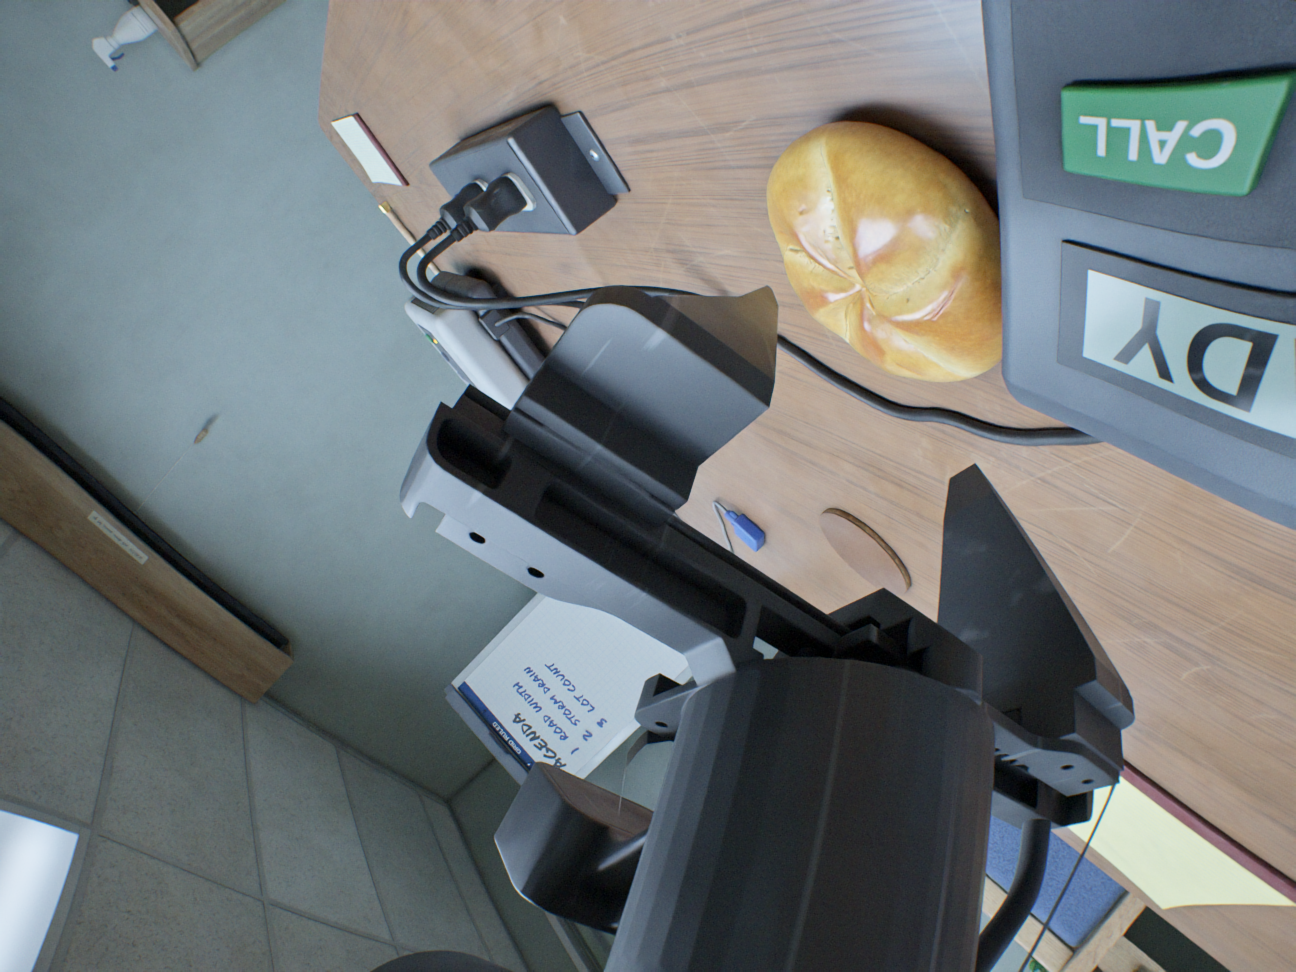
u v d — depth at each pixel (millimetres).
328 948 1753
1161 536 219
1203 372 104
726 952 70
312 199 2140
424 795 3419
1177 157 85
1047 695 126
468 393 99
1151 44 82
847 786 80
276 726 2656
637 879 92
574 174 378
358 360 2487
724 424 97
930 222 177
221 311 2123
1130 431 130
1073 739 117
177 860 1502
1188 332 103
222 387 2232
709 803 87
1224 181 81
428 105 507
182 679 2241
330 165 2120
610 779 3190
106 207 1738
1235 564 189
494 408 100
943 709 88
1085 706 121
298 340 2329
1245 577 188
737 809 84
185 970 1246
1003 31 101
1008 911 118
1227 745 258
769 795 83
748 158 269
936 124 176
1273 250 84
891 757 82
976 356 204
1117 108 89
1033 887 121
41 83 1518
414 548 2927
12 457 1744
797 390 412
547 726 2715
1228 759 265
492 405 100
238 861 1739
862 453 403
